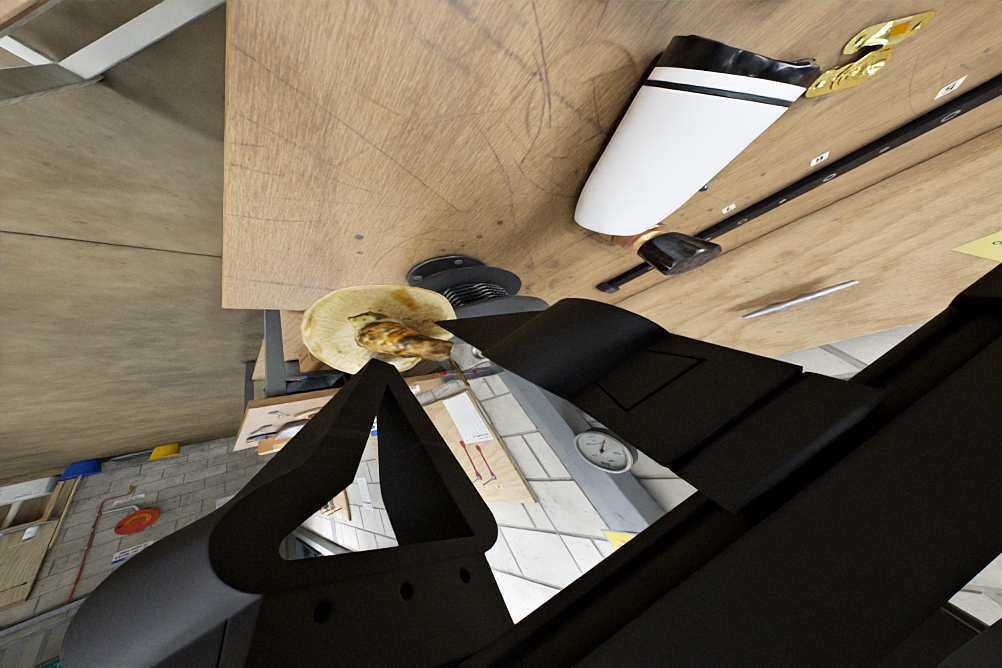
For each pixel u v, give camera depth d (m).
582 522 0.768
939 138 0.343
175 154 0.649
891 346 0.426
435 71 0.133
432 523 0.055
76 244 0.788
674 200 0.198
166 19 0.409
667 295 0.618
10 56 0.456
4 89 0.310
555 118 0.174
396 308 0.098
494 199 0.227
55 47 0.459
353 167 0.167
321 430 0.056
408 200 0.203
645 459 0.664
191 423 3.144
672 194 0.191
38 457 2.725
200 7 0.408
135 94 0.537
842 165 0.316
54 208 0.686
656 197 0.193
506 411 1.004
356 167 0.168
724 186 0.309
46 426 2.021
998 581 0.357
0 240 0.721
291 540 4.148
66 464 3.346
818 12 0.157
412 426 0.072
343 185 0.177
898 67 0.213
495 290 0.261
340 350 0.097
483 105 0.154
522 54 0.136
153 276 0.976
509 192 0.224
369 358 0.098
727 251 0.546
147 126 0.587
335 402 0.069
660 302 0.628
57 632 2.851
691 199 0.315
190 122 0.601
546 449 0.869
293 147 0.148
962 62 0.227
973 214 0.365
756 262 0.515
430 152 0.172
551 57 0.141
